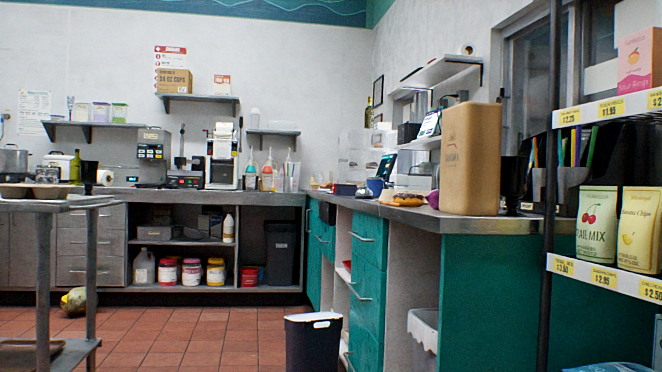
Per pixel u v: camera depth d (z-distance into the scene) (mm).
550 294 1072
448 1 2670
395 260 1603
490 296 1101
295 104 4356
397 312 1608
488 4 2195
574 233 1124
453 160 1174
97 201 1879
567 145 1419
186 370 2406
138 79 4129
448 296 1084
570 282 1134
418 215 1205
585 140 1429
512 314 1111
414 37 3249
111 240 3471
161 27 4150
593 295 1145
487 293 1099
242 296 3706
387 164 2847
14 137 3974
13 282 3366
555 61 1061
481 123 1118
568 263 984
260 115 4308
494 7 2137
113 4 4078
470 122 1111
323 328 2165
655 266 841
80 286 3496
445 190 1223
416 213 1220
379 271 1627
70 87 4039
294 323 2133
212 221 3910
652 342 1177
